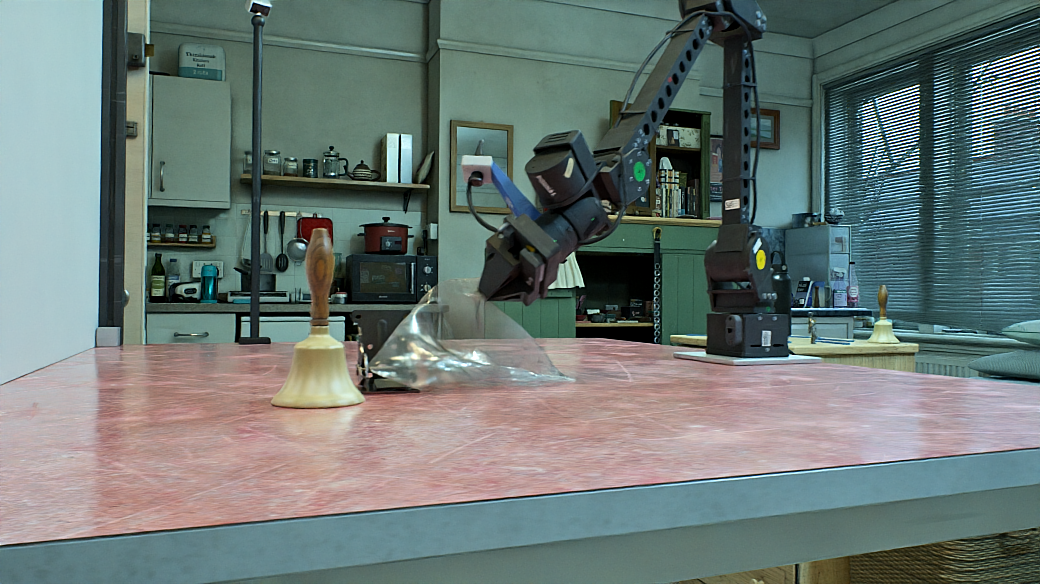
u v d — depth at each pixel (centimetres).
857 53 507.2
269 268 416.4
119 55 149.7
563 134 87.6
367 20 436.8
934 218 451.6
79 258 127.6
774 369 107.6
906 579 172.3
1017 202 404.5
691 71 474.7
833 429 57.9
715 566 43.1
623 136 94.6
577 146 85.8
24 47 90.7
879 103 491.7
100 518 33.5
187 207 402.5
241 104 413.0
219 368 103.2
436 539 36.2
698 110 478.7
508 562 38.6
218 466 43.9
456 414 64.0
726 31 122.8
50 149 105.1
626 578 41.1
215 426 57.3
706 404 71.2
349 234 431.4
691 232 417.7
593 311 426.1
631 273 456.8
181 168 374.2
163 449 48.6
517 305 377.3
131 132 177.0
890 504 47.9
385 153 423.3
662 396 76.8
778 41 529.9
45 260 102.9
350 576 35.7
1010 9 405.3
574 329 390.2
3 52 82.0
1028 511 52.5
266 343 156.4
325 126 428.2
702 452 48.9
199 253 404.3
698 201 459.6
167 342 352.3
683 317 413.0
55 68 107.6
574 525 38.9
